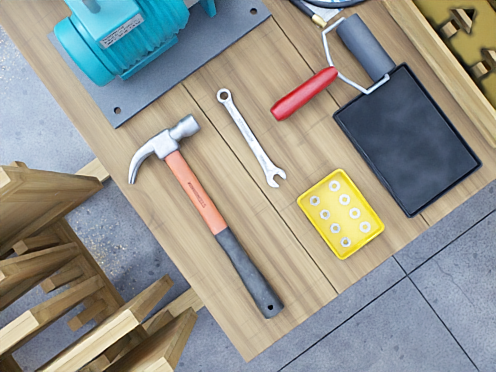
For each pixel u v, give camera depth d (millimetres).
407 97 728
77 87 738
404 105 727
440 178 723
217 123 736
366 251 728
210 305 726
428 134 725
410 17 707
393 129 726
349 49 724
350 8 742
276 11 742
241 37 739
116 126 728
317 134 735
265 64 739
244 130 729
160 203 732
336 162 733
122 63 646
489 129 716
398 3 711
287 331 725
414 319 1338
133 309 703
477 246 1345
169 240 730
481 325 1337
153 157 734
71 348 766
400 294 1341
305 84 708
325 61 739
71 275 945
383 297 1341
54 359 828
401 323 1338
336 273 727
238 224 730
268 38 740
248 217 731
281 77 738
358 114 727
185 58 732
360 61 716
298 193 732
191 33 733
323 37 714
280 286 727
